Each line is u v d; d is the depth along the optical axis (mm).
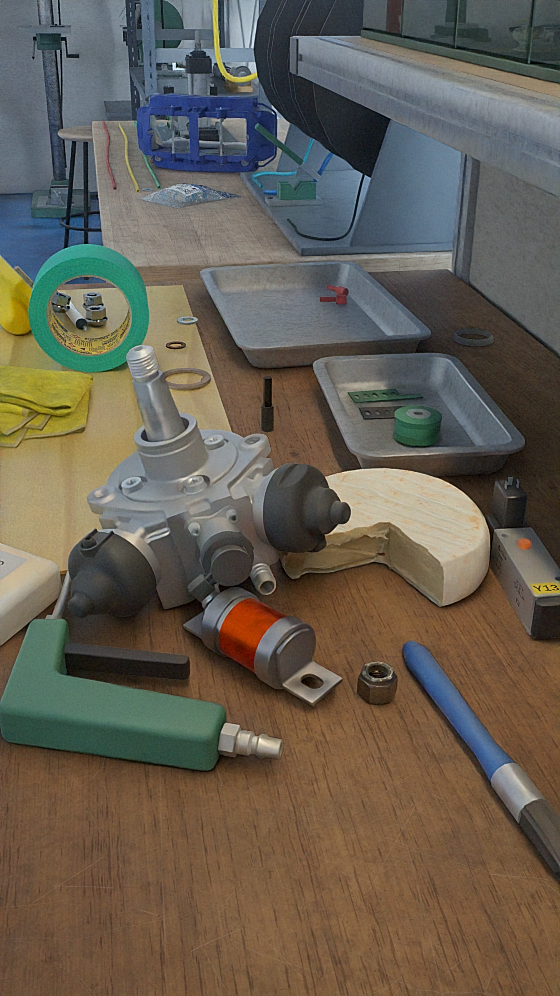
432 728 520
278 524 580
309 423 870
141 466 638
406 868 438
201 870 436
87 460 794
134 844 449
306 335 1072
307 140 1883
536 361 1015
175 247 1422
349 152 1371
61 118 5835
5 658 569
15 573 601
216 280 1210
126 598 575
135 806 469
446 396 916
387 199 1366
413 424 810
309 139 1883
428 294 1224
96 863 439
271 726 520
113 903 420
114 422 861
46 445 818
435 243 1408
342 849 447
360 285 1190
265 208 1641
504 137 598
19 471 775
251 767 493
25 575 600
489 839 453
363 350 993
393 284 1262
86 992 384
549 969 394
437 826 460
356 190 1745
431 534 631
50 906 419
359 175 1875
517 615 612
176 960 397
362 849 448
